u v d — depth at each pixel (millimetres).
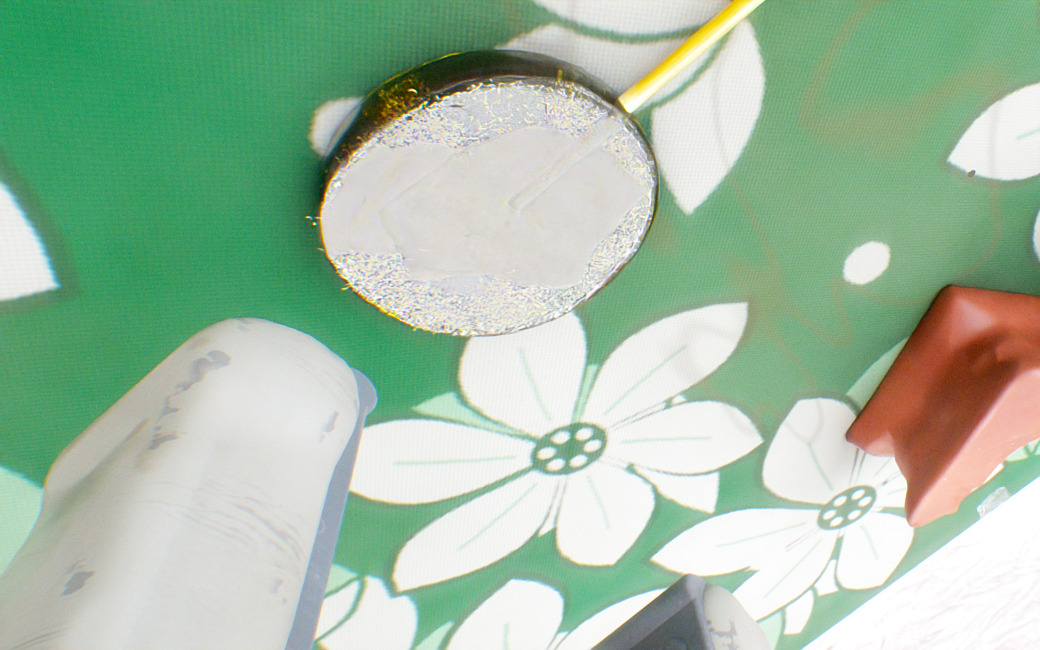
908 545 277
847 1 141
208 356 54
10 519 131
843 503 242
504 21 119
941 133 170
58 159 106
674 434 190
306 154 118
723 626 83
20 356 117
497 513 181
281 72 111
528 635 213
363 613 181
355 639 185
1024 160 186
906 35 151
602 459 185
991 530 303
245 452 51
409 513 169
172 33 103
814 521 241
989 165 182
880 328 200
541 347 158
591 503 192
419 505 169
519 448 172
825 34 144
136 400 54
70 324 118
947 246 192
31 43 98
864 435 216
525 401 164
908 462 204
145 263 117
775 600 259
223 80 108
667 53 132
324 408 57
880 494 248
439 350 148
